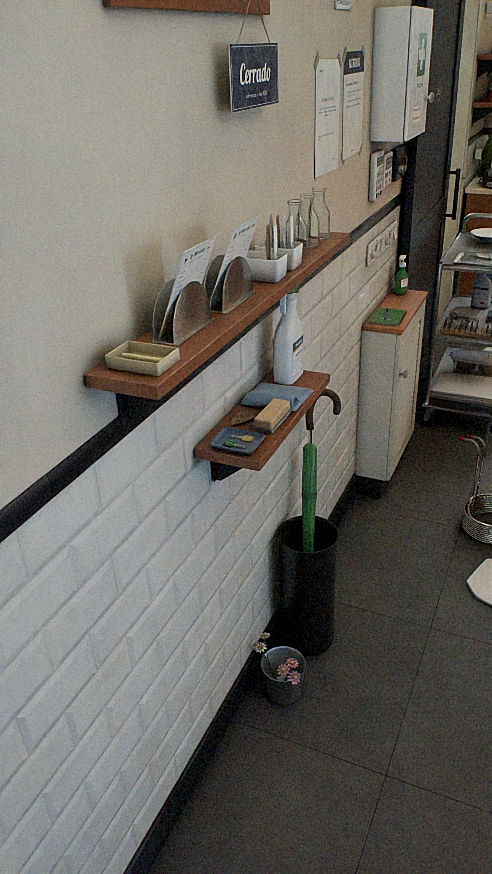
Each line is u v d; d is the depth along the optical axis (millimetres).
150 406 1282
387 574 2573
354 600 2461
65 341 1034
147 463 1327
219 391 1567
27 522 1030
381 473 2931
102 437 1158
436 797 1798
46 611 1108
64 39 913
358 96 2114
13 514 983
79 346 1067
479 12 3874
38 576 1077
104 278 1095
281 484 2093
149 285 1220
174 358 1095
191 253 1118
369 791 1823
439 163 3293
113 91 1029
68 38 920
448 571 2571
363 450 2914
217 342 1194
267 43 1390
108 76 1012
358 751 1931
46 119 911
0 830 1098
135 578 1368
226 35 1308
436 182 3305
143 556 1377
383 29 2129
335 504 2772
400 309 2778
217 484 1656
